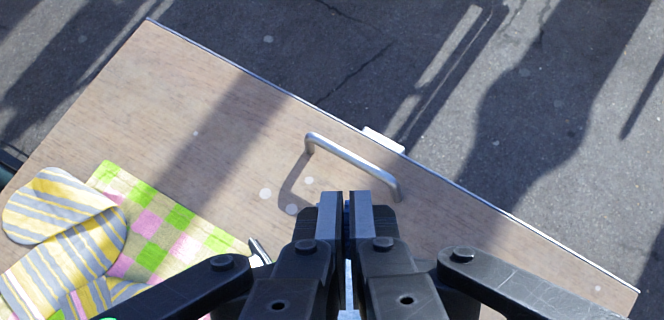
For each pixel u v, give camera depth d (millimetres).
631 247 1233
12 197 496
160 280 484
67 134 514
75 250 485
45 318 471
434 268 108
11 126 1248
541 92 1314
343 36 1330
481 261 101
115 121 518
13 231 488
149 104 523
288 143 518
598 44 1353
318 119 525
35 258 482
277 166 513
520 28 1354
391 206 507
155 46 538
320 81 1299
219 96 528
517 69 1326
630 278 1216
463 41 1339
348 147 519
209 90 529
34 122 1252
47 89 1273
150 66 533
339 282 119
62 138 513
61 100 1267
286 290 81
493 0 1371
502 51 1336
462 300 102
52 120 1255
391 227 126
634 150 1288
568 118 1301
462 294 101
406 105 1292
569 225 1239
